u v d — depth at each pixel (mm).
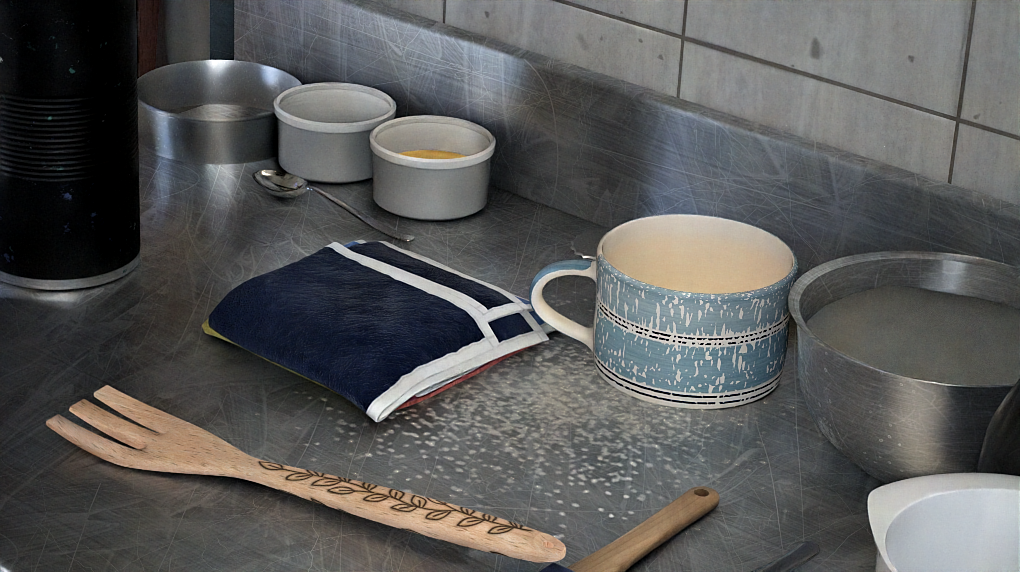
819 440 1337
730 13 1511
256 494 1252
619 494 1271
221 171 1654
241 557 1195
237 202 1606
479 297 1420
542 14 1612
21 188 1439
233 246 1540
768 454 1319
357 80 1705
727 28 1516
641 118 1547
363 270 1436
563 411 1352
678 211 1550
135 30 1447
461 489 1268
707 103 1544
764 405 1373
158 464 1263
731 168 1512
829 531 1246
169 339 1413
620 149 1566
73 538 1203
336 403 1350
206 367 1382
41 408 1327
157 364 1383
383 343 1352
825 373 1254
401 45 1666
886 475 1268
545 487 1274
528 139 1616
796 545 1232
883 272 1354
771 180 1494
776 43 1495
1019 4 1377
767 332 1359
